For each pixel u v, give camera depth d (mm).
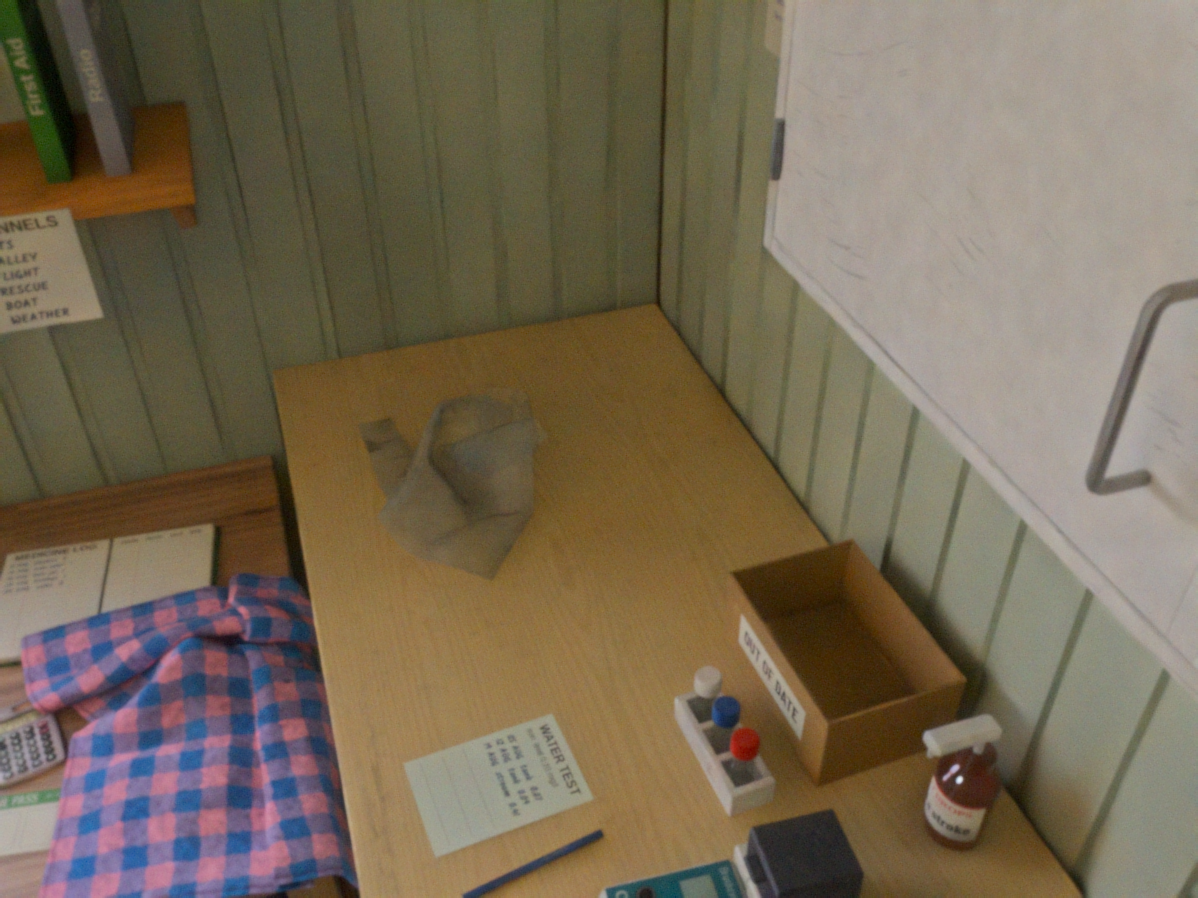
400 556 1256
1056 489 573
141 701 1223
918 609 1116
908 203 653
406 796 1007
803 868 840
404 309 1590
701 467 1379
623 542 1272
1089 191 508
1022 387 583
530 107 1472
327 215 1472
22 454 1537
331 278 1527
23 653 1309
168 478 1591
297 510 1321
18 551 1473
